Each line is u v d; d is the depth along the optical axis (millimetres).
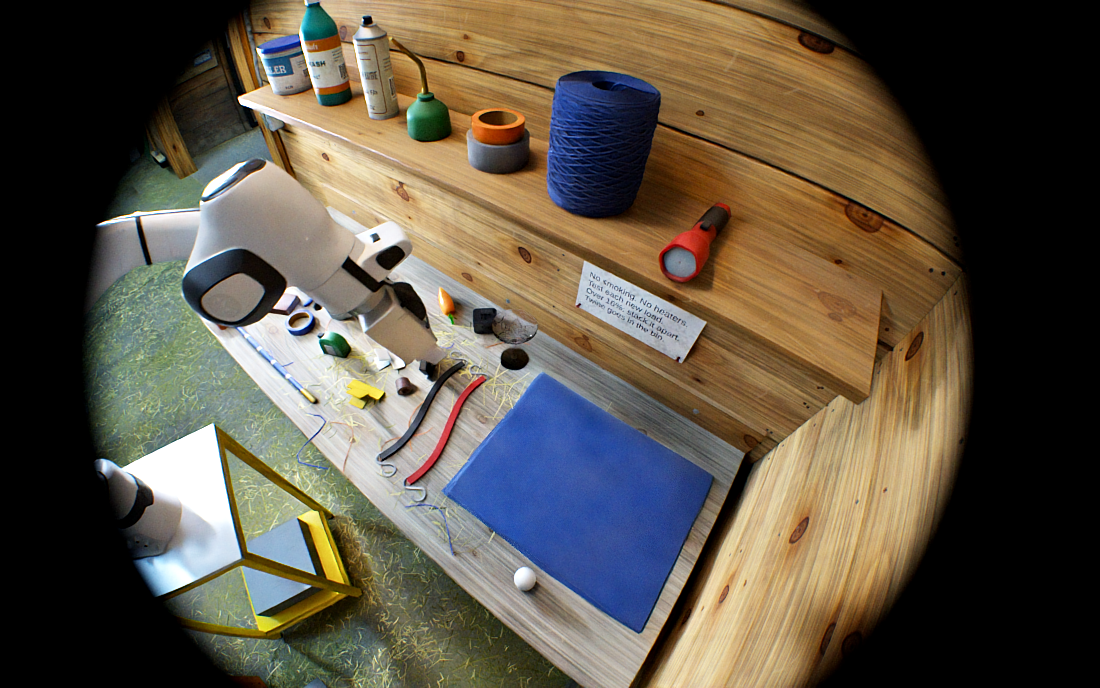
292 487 1282
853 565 382
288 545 1295
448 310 1146
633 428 959
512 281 1122
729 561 730
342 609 1387
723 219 554
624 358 996
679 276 505
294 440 1800
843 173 481
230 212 323
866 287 531
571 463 908
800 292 513
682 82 538
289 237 356
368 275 420
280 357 1060
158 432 1766
